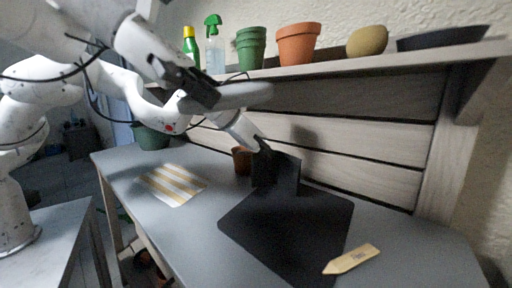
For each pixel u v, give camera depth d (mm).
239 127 394
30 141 504
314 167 508
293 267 275
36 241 528
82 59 366
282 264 281
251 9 612
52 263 456
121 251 975
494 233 335
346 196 441
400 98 358
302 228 347
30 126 469
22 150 538
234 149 614
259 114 609
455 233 322
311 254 294
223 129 418
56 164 2874
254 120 629
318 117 476
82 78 379
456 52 228
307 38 376
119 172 641
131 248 1025
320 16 471
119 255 951
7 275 431
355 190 445
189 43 683
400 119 398
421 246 301
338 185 471
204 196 472
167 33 1018
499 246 334
